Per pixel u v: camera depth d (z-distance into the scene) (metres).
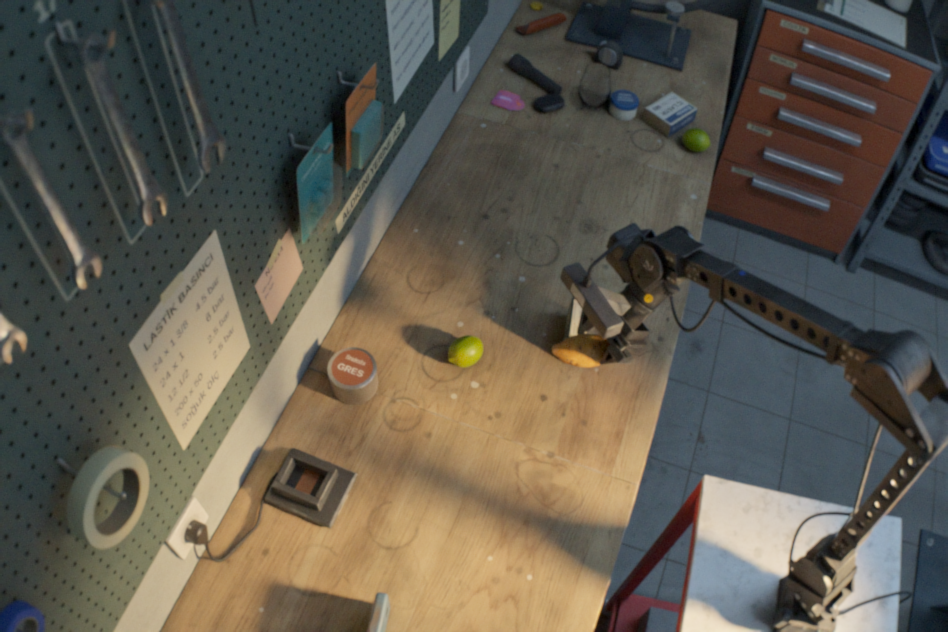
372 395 1.404
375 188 1.430
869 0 2.020
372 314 1.516
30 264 0.642
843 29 1.918
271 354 1.218
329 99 1.119
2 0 0.506
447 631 1.155
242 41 0.848
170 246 0.852
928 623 1.820
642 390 1.385
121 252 0.768
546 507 1.266
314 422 1.384
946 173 2.088
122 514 0.821
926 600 1.863
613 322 1.048
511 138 1.794
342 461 1.337
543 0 2.153
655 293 1.114
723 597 1.113
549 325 1.480
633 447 1.320
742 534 1.172
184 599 1.201
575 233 1.612
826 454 2.198
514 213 1.653
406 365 1.444
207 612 1.187
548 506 1.267
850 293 2.554
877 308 2.508
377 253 1.606
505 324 1.486
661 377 1.398
